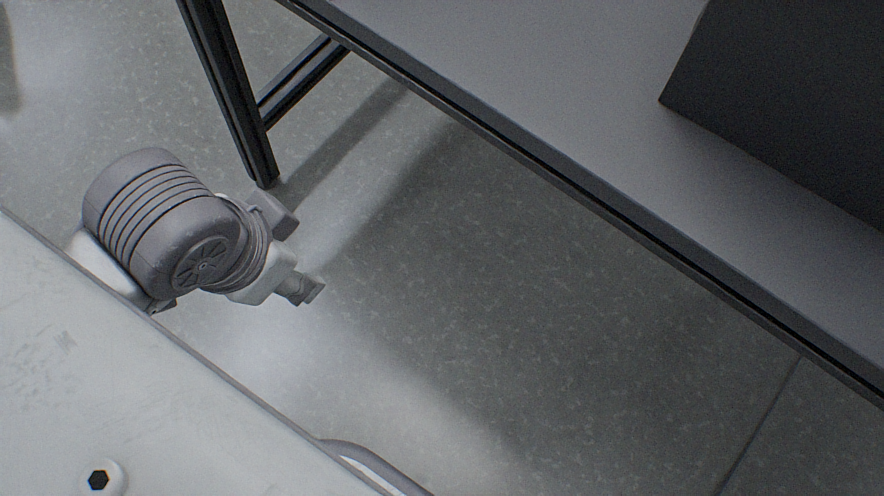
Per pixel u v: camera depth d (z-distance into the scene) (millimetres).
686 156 651
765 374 1357
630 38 701
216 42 1059
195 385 107
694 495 1270
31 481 96
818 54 526
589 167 645
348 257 1434
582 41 699
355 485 105
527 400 1331
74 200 1472
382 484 1019
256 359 1352
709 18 562
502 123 676
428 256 1437
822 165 608
